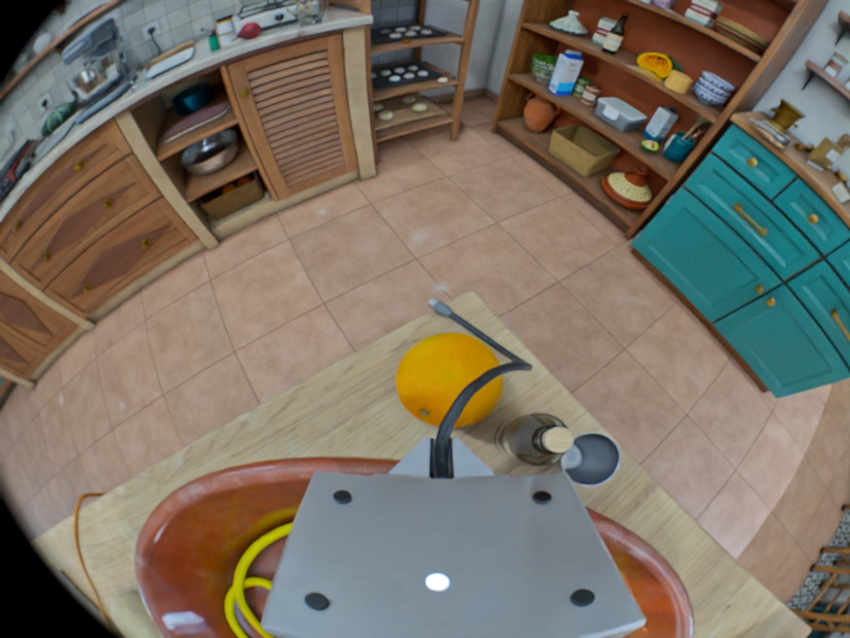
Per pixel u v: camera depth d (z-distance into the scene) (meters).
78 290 0.612
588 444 0.237
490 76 1.935
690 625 0.099
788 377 1.044
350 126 1.141
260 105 0.801
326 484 0.084
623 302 1.357
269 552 0.144
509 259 1.364
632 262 1.485
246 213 1.158
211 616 0.067
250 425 0.207
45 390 0.467
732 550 0.822
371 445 0.223
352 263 1.223
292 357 0.993
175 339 0.897
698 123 1.120
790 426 1.171
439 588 0.052
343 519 0.071
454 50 1.598
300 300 1.103
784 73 0.737
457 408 0.151
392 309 1.159
